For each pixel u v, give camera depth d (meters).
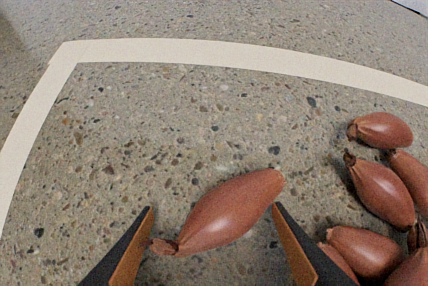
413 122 0.171
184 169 0.145
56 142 0.152
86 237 0.121
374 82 0.193
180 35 0.215
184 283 0.111
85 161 0.145
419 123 0.171
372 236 0.097
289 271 0.115
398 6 0.330
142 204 0.133
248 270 0.115
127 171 0.143
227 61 0.195
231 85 0.181
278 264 0.117
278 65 0.195
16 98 0.176
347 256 0.098
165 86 0.179
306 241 0.077
